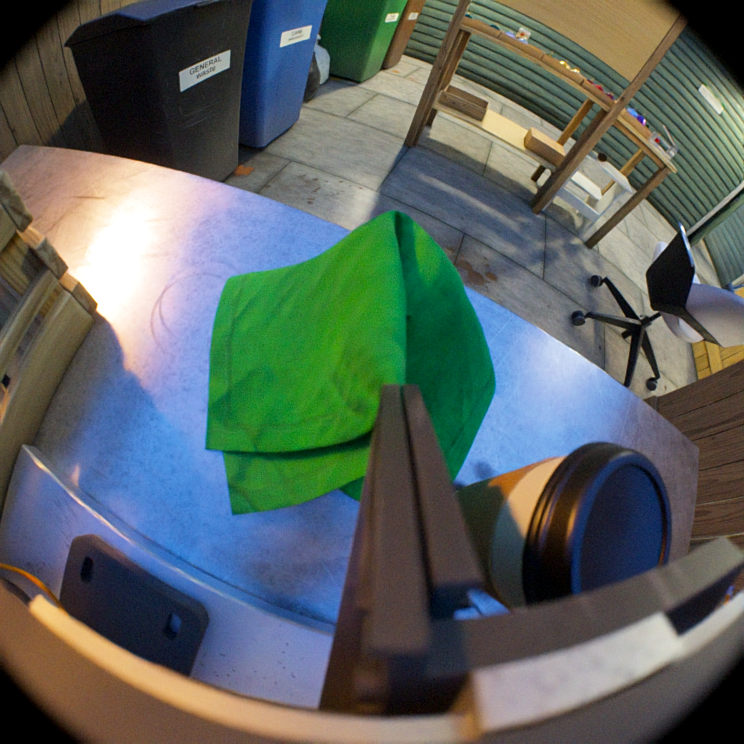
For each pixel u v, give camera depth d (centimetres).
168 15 34.6
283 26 75.3
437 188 148.7
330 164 139.6
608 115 90.5
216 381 15.8
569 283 147.4
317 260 16.8
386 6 118.0
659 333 160.3
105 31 29.5
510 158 183.2
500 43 86.4
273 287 17.2
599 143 236.3
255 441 14.9
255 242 19.5
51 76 40.2
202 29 48.7
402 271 12.9
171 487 13.8
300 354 15.7
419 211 139.0
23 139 48.6
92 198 18.2
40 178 17.7
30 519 9.4
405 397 8.3
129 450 13.8
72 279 12.6
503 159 179.7
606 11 44.0
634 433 21.3
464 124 188.4
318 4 77.2
